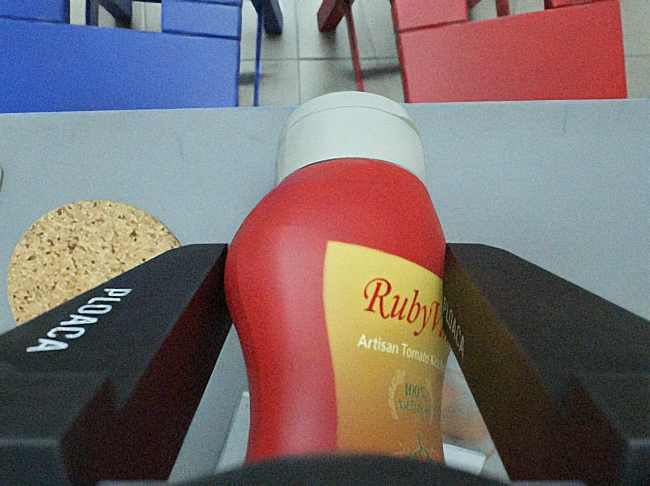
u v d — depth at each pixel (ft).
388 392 0.375
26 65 1.595
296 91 3.175
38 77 1.604
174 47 1.631
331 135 0.468
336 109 0.482
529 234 0.918
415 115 0.865
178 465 0.917
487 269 0.370
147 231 0.829
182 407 0.301
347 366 0.361
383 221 0.404
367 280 0.378
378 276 0.384
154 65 1.633
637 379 0.198
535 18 1.733
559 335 0.274
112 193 0.834
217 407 0.908
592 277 0.944
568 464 0.206
